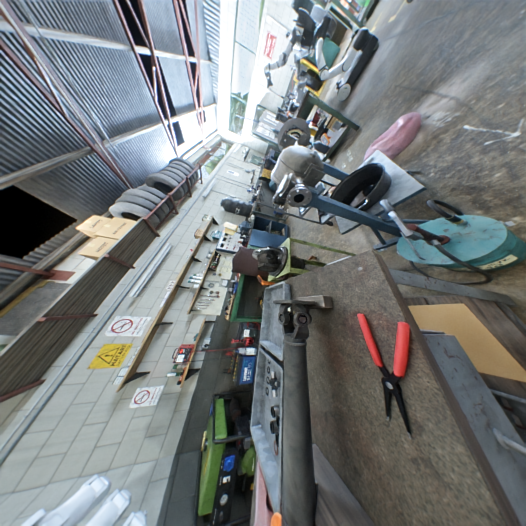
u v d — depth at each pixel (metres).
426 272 0.765
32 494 1.018
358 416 0.218
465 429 0.146
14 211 1.407
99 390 1.390
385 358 0.209
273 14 3.418
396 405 0.183
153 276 2.113
